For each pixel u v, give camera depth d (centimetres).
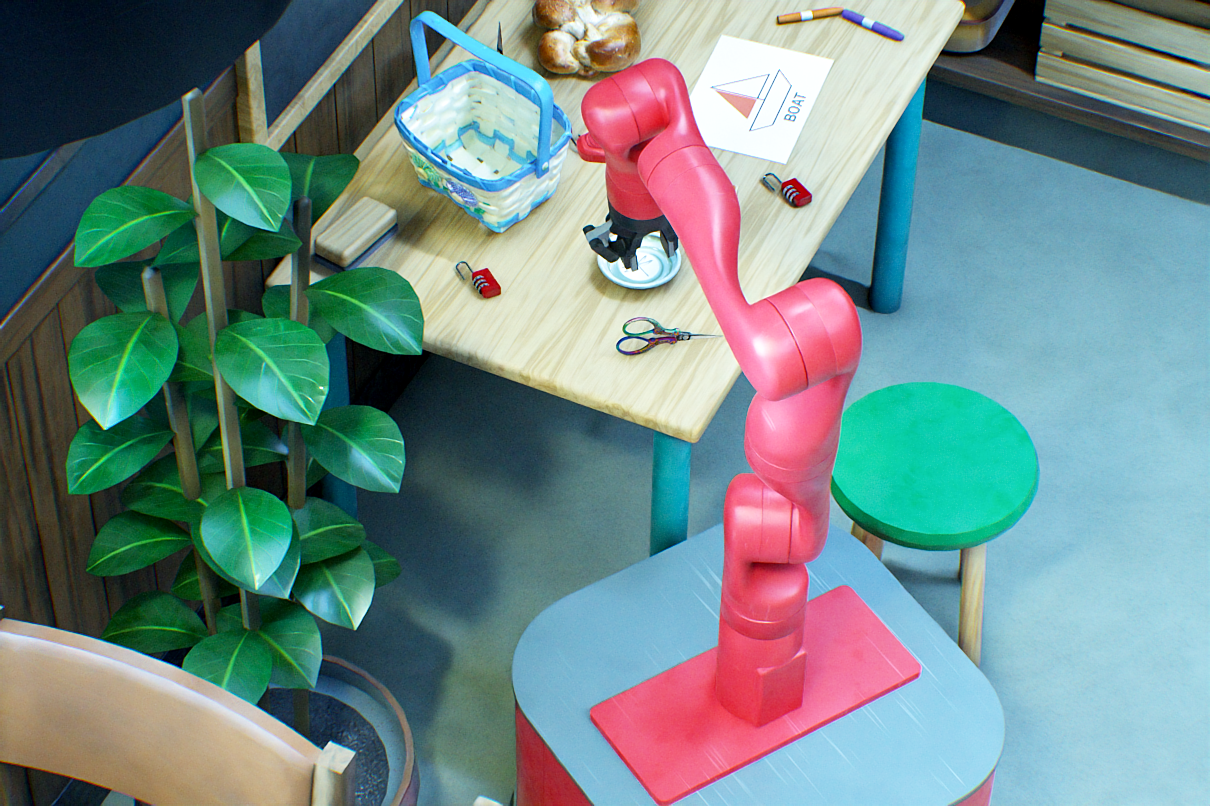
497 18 377.2
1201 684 369.4
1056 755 361.5
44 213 296.8
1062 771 359.8
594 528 386.4
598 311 340.1
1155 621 376.4
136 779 268.0
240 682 290.5
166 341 264.3
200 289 335.0
